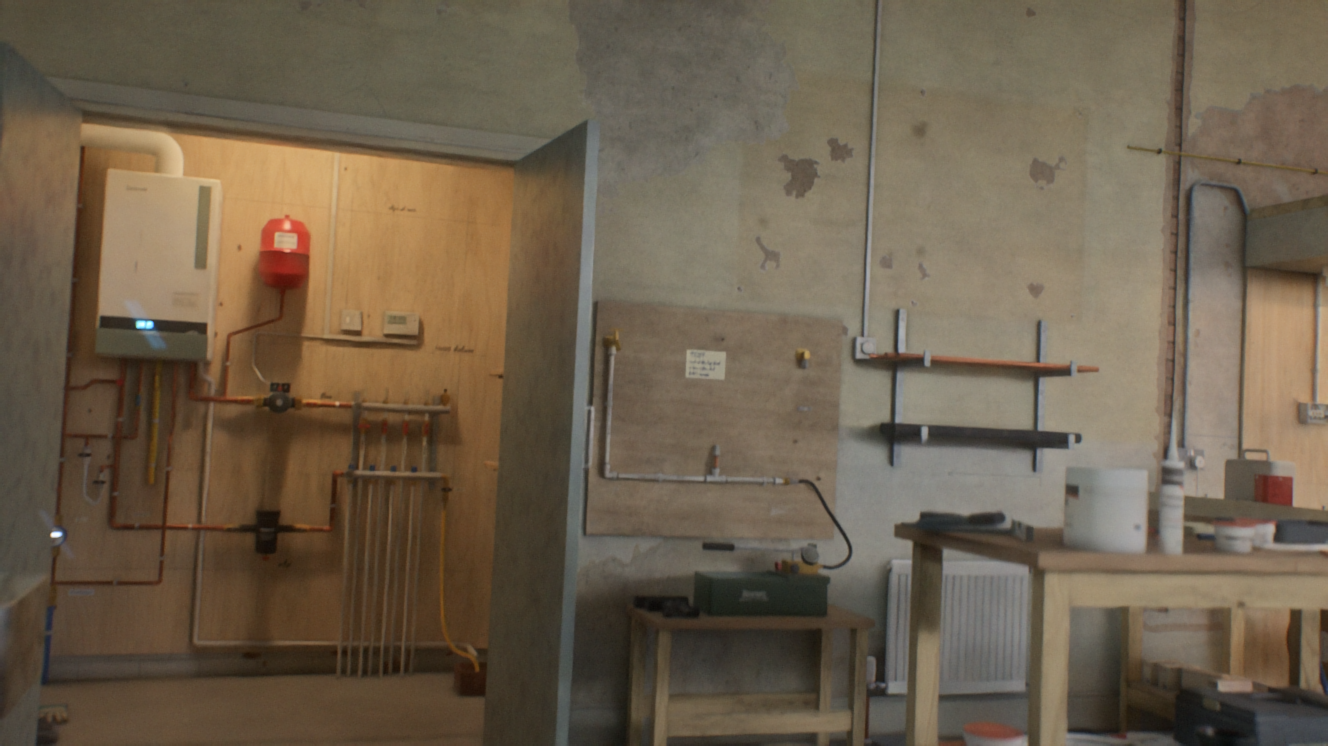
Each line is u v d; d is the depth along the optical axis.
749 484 4.413
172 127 3.902
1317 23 5.300
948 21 4.740
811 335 4.506
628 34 4.335
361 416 5.262
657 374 4.316
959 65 4.751
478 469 5.412
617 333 4.274
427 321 5.360
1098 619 4.880
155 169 4.885
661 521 4.306
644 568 4.301
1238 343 5.129
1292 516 4.056
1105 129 4.952
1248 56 5.183
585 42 4.285
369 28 4.056
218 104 3.891
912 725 3.219
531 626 3.711
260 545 4.978
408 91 4.090
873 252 4.614
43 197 3.428
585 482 4.243
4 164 3.092
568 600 3.479
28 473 3.437
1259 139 5.190
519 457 3.929
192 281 4.785
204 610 5.048
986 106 4.783
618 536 4.274
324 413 5.215
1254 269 5.141
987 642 4.650
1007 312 4.789
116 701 4.586
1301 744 3.176
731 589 4.107
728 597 4.103
